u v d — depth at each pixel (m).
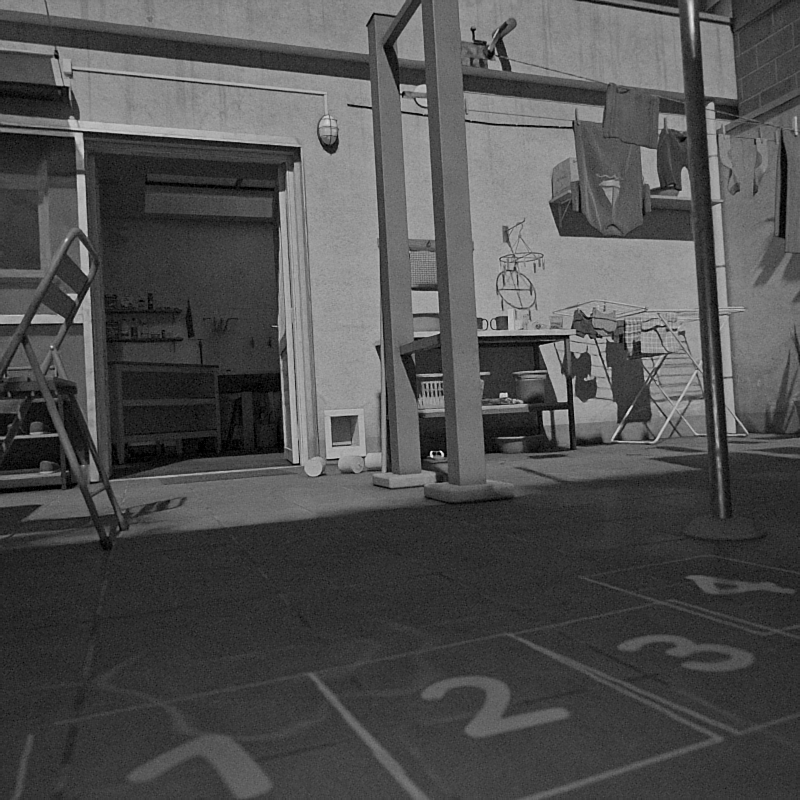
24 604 1.293
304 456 4.680
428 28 2.504
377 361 4.823
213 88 4.530
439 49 2.464
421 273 4.893
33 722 0.763
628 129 2.758
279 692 0.808
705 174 1.594
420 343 2.785
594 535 1.656
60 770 0.652
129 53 4.368
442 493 2.393
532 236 5.266
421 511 2.218
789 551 1.378
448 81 2.470
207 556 1.663
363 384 4.783
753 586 1.138
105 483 2.148
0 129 4.053
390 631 1.014
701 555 1.386
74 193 4.180
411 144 4.971
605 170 3.430
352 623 1.060
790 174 3.012
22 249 4.076
